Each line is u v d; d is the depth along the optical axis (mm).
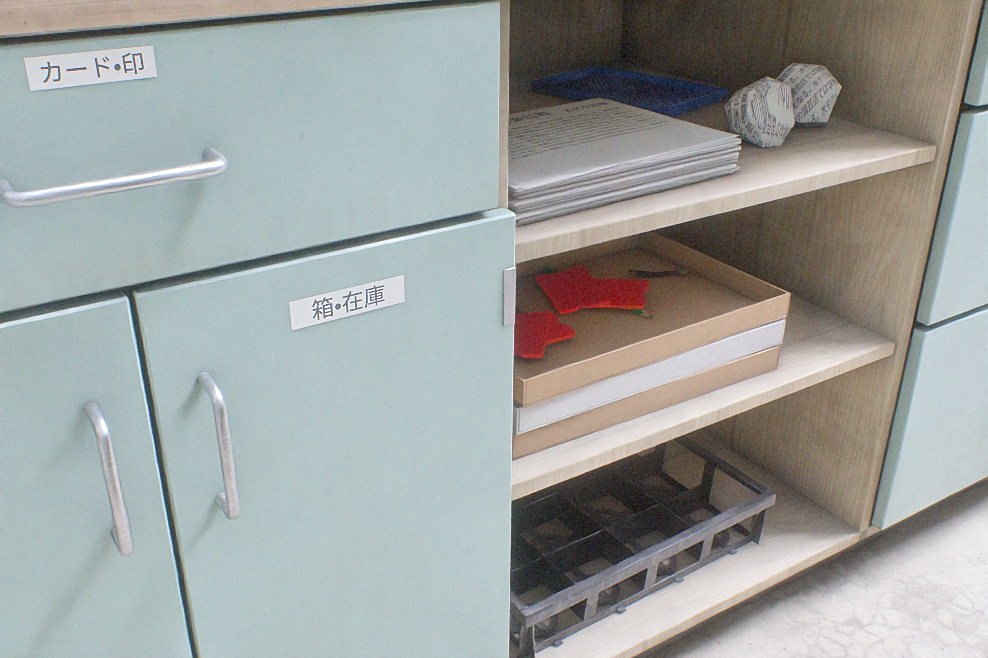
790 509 1341
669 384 1026
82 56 554
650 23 1405
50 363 611
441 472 826
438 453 816
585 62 1447
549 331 1037
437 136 699
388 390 762
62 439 635
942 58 1041
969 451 1341
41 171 566
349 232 690
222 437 659
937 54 1044
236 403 694
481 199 741
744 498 1363
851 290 1215
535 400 925
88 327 616
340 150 662
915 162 1059
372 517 804
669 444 1484
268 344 690
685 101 1184
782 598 1326
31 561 656
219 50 594
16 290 584
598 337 1045
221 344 670
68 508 655
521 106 1218
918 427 1239
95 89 565
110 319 621
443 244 738
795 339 1181
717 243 1396
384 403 765
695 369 1040
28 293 588
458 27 675
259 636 787
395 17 647
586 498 1343
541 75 1376
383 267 717
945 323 1187
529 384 912
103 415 623
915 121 1085
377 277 717
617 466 1357
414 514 828
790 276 1295
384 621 857
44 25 536
